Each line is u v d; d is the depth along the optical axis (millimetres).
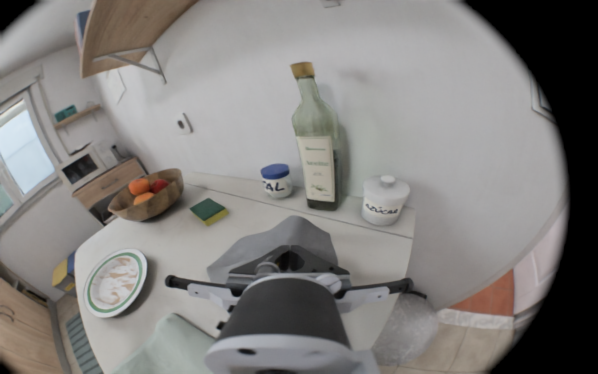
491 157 91
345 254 224
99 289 244
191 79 356
